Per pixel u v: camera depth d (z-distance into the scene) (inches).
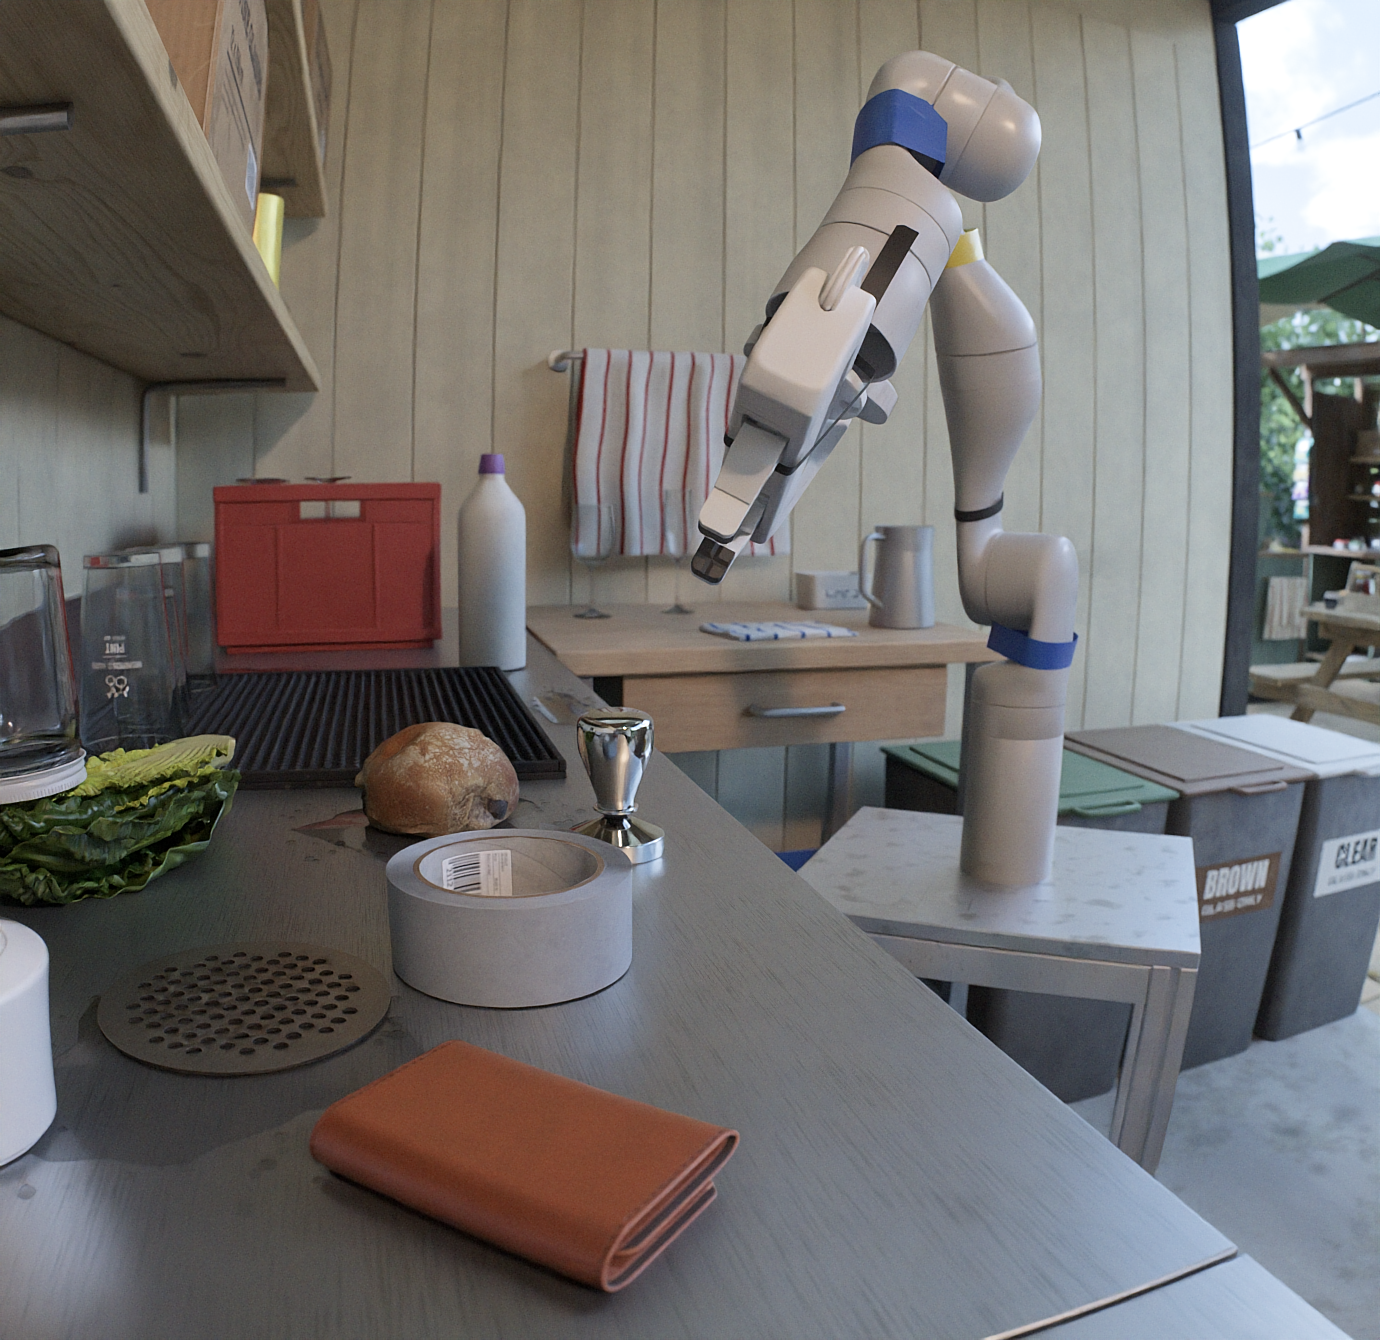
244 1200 11.27
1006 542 38.85
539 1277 10.43
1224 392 95.84
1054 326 89.66
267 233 46.30
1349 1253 51.50
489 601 49.65
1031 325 35.42
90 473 49.12
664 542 79.33
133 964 17.50
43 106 15.14
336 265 73.34
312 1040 15.31
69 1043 14.40
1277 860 75.44
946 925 35.59
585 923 17.44
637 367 76.54
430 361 76.13
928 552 68.63
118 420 54.62
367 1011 16.43
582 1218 10.43
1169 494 95.24
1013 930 34.91
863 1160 12.81
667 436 78.14
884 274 20.37
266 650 55.07
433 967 17.19
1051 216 88.32
